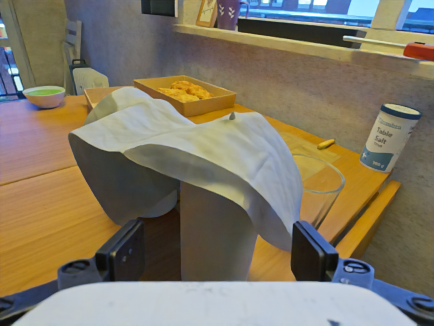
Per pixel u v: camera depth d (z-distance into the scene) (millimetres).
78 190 335
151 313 52
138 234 120
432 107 448
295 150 520
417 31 538
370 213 397
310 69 608
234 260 188
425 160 480
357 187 417
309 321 50
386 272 607
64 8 2155
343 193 397
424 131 468
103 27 1580
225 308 54
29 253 241
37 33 2101
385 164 463
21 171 358
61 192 327
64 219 286
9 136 448
